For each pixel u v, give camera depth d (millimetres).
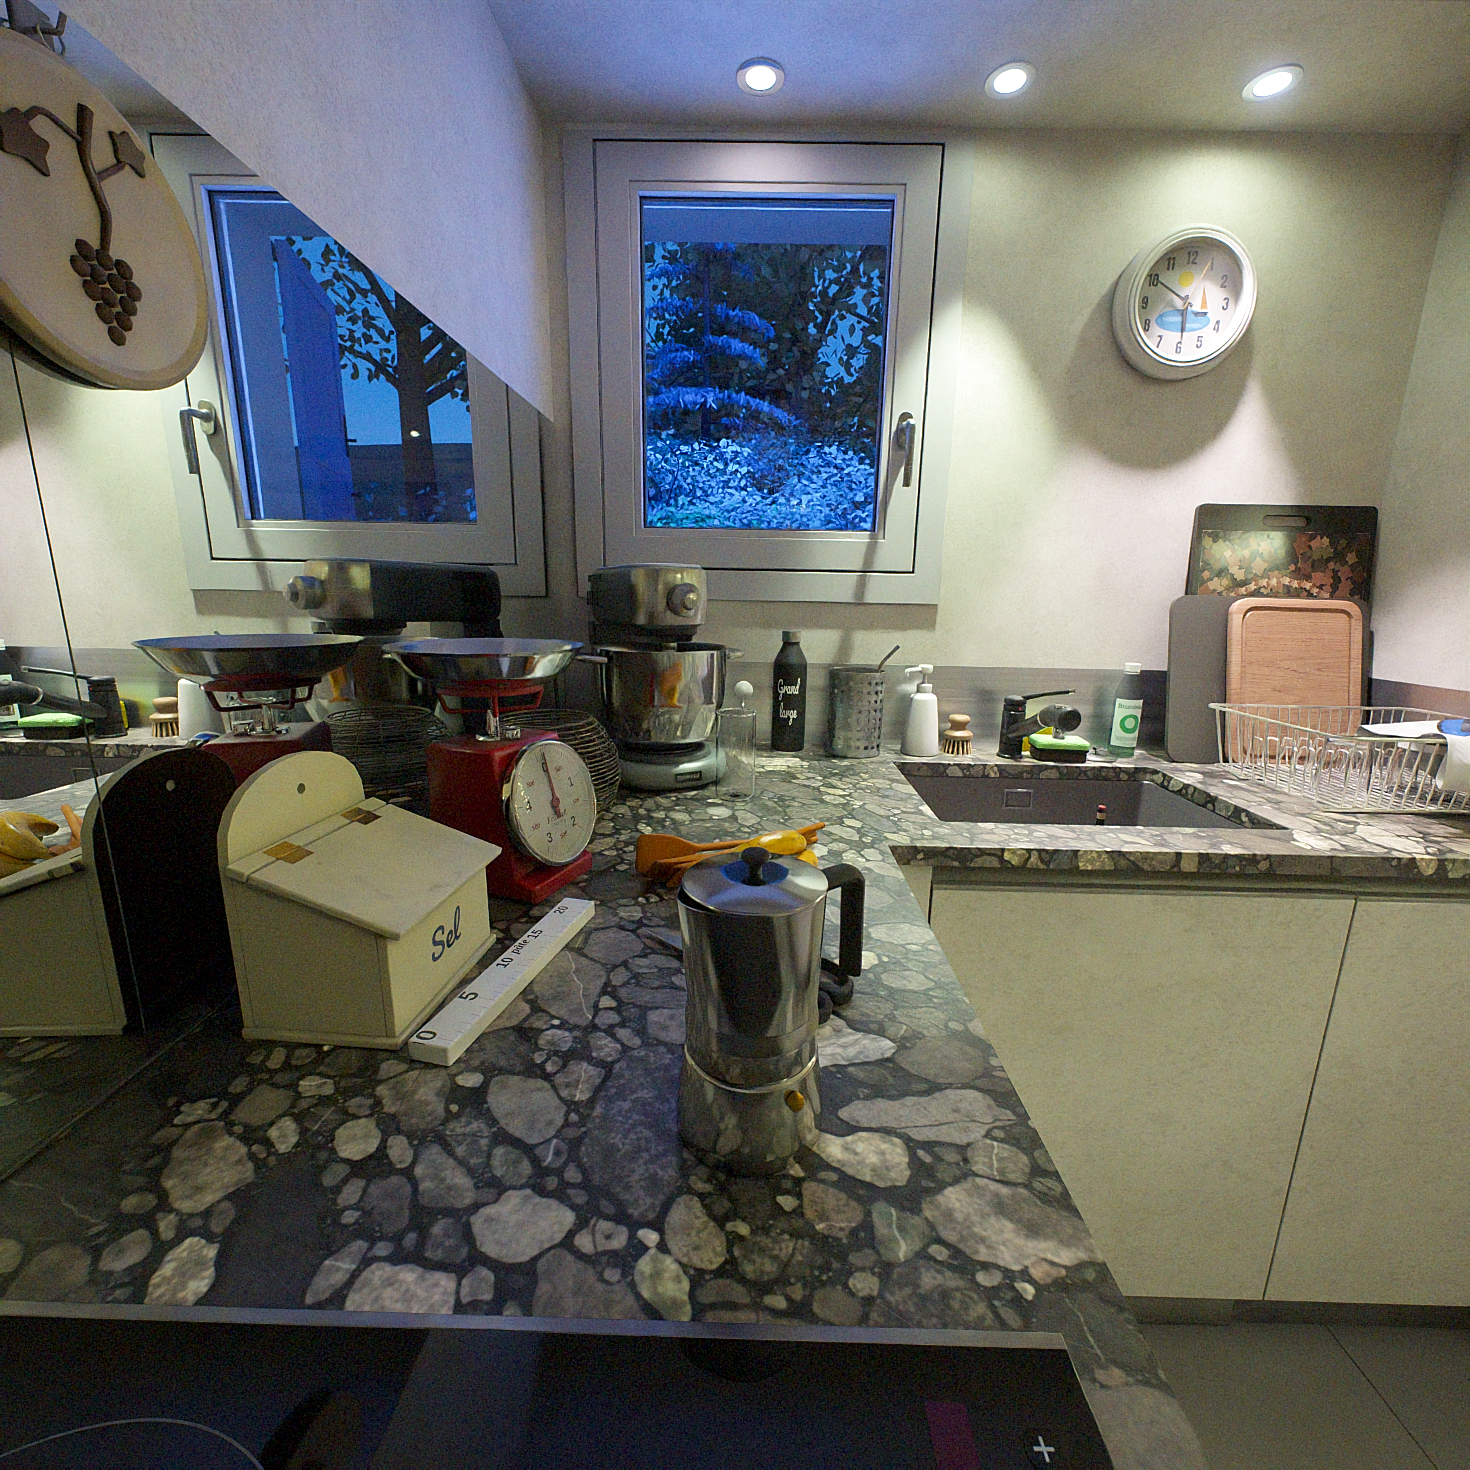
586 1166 390
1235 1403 1038
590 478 1382
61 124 376
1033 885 933
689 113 1224
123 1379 279
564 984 569
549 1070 467
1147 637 1442
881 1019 531
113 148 408
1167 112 1198
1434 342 1276
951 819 1379
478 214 986
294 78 595
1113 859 901
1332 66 1088
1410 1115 997
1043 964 953
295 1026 491
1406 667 1316
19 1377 279
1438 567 1259
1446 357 1253
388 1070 464
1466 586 1209
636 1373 285
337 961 476
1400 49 1052
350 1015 485
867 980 584
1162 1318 1148
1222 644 1379
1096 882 974
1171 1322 1149
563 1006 539
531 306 1222
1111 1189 1033
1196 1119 1004
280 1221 353
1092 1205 1040
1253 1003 961
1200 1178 1026
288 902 469
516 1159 394
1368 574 1380
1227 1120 1004
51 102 372
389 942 472
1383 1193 1027
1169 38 1040
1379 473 1364
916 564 1409
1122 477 1373
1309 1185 1026
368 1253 337
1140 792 1360
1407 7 978
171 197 447
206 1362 286
